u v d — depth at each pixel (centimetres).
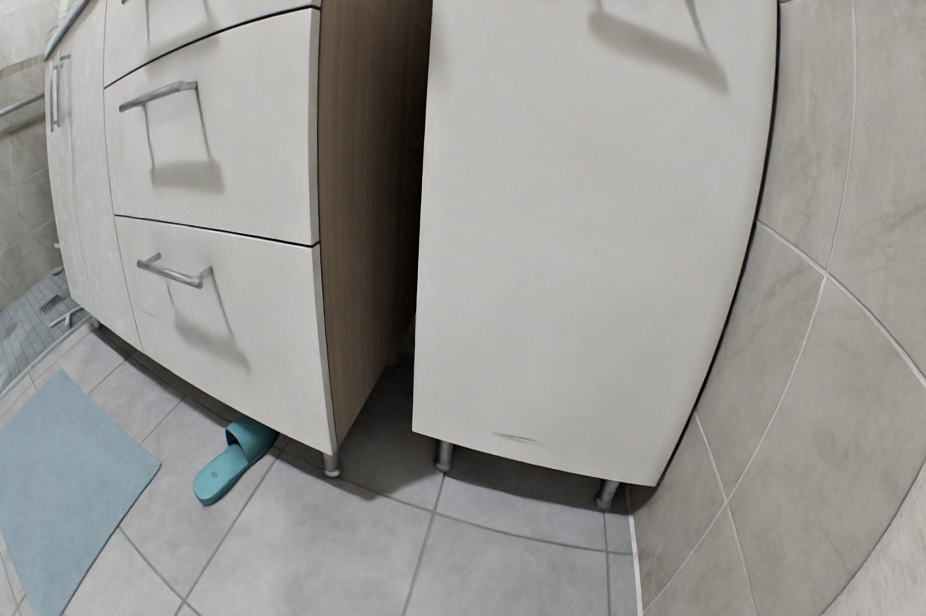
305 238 38.0
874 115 9.4
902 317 8.1
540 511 60.3
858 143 12.4
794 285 24.0
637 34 28.9
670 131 31.6
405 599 46.1
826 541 12.8
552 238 40.2
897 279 8.8
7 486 28.8
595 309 41.8
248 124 34.5
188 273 46.5
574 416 48.2
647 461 47.7
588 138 34.9
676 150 32.1
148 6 30.9
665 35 27.8
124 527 41.4
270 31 29.8
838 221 16.7
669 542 41.6
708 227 33.8
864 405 11.9
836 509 12.7
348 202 44.8
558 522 58.3
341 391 51.5
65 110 44.6
